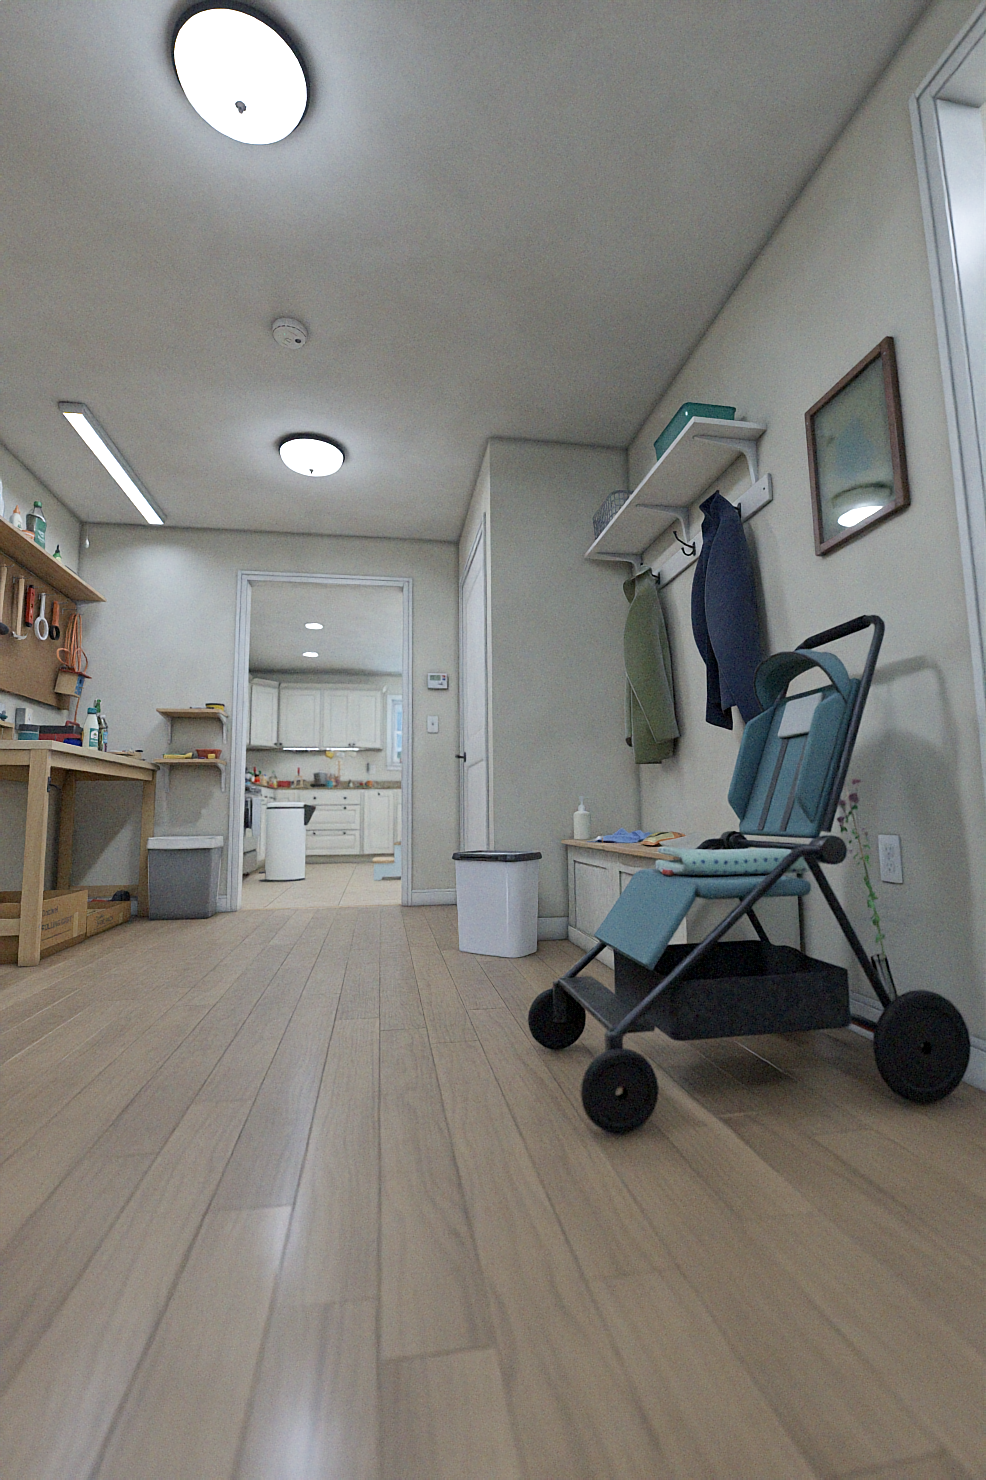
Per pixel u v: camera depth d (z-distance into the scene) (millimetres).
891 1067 1304
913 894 1582
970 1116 1259
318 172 1937
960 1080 1328
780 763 1663
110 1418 639
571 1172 1096
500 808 3155
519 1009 2020
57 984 2356
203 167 1912
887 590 1674
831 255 1881
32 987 2314
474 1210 992
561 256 2256
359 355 2741
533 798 3188
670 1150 1162
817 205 1940
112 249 2187
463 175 1956
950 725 1483
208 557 4365
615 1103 1223
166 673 4237
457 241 2190
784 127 1816
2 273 2269
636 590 2980
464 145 1864
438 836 4414
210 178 1947
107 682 4169
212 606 4334
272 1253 895
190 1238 927
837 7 1528
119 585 4248
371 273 2317
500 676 3229
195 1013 2005
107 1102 1376
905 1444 601
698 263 2289
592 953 1680
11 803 3467
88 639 4179
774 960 1669
